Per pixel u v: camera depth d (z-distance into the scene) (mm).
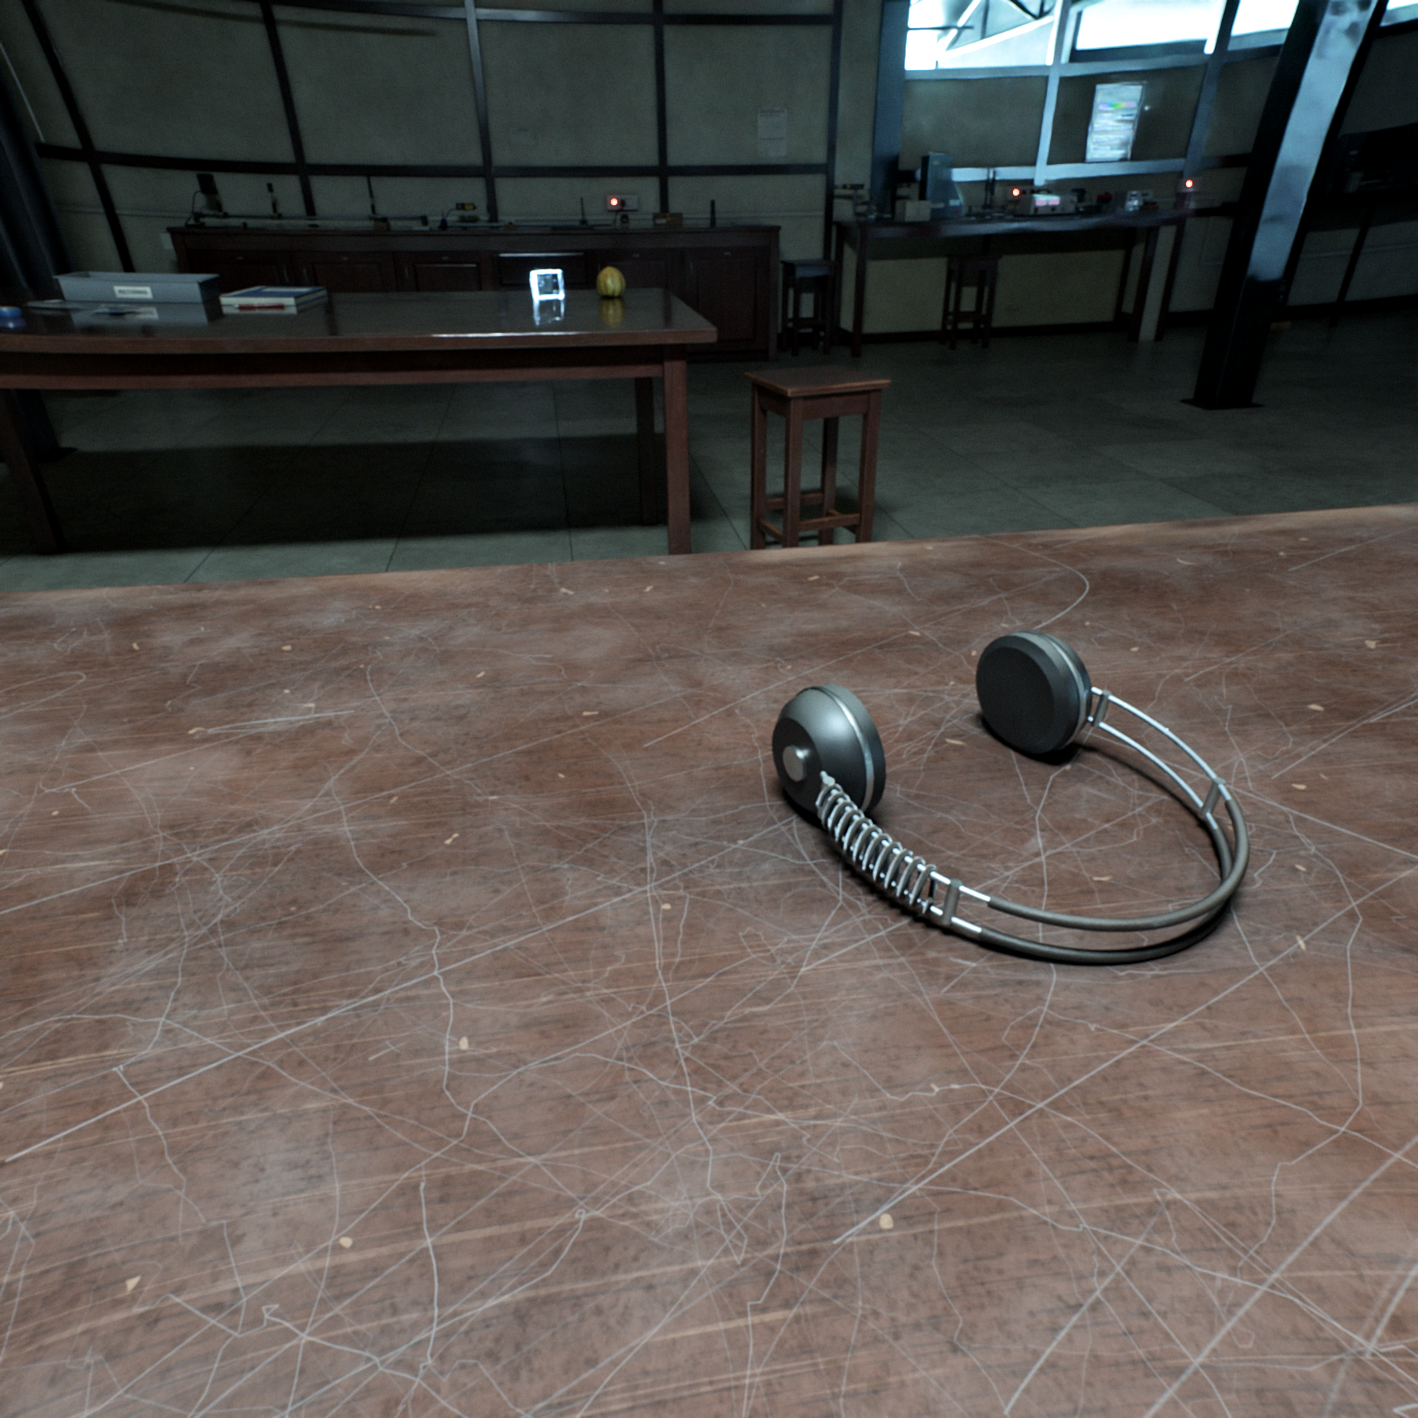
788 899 350
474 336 2432
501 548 3481
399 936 336
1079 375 6370
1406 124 7806
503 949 329
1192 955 325
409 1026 300
